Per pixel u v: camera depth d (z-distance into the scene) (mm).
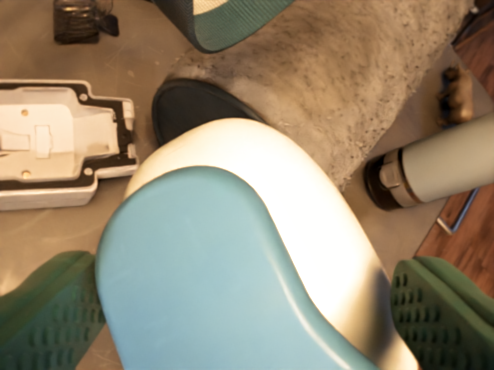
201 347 75
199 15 175
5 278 384
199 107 358
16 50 447
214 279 76
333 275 100
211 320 75
